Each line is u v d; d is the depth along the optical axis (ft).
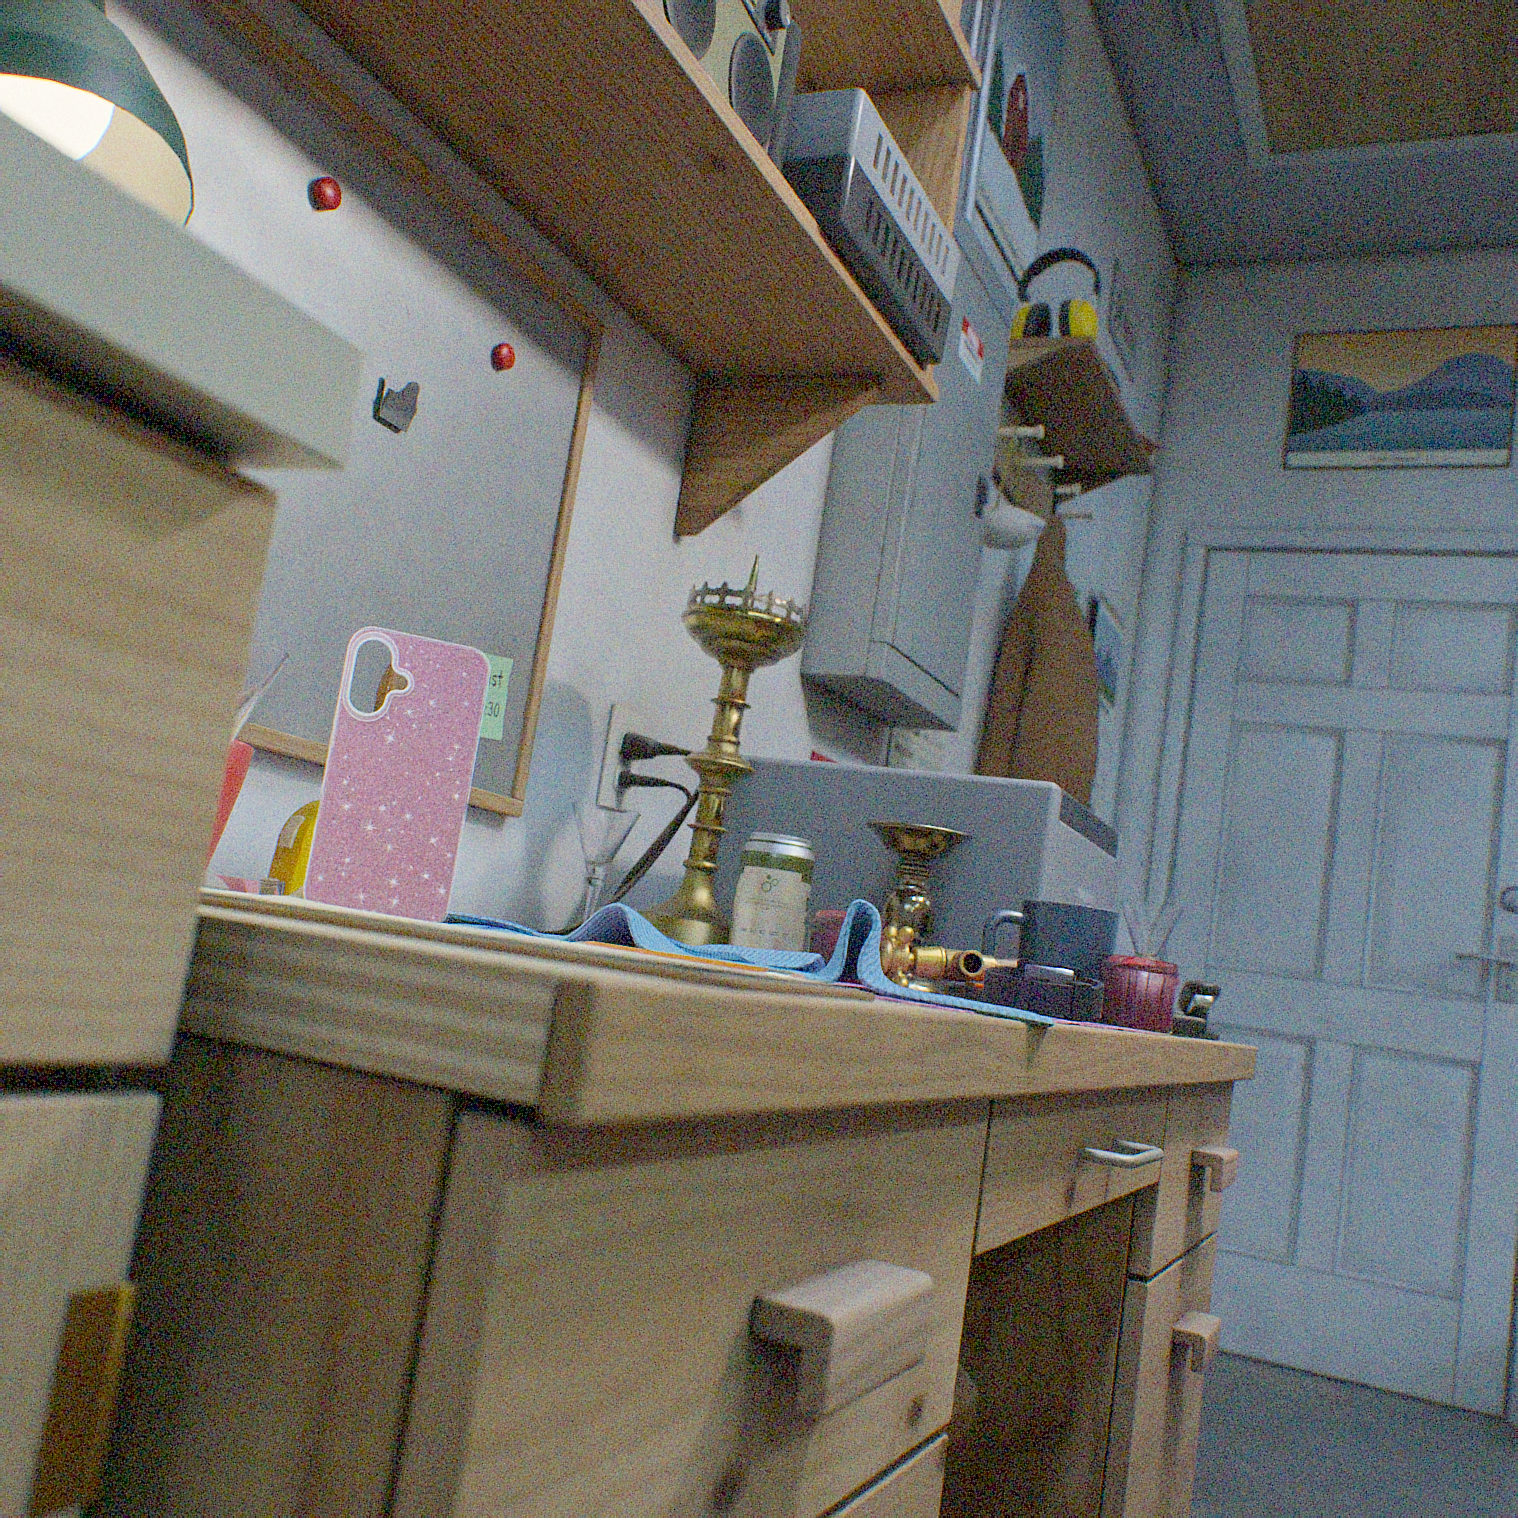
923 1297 1.887
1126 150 11.629
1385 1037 11.936
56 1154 1.130
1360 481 12.782
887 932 4.017
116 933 1.165
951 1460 4.169
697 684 5.888
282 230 3.664
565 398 4.833
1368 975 12.104
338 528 3.925
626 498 5.294
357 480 3.976
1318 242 13.018
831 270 4.646
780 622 4.648
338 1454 1.209
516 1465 1.240
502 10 3.578
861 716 7.500
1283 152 11.720
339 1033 1.263
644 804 5.581
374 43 3.796
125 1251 1.198
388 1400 1.199
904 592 6.763
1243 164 12.024
